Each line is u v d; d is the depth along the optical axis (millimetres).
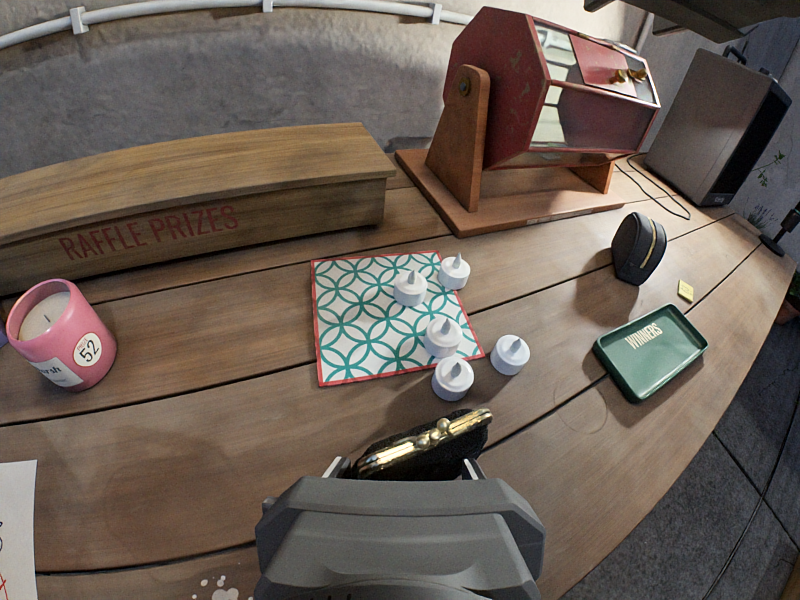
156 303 292
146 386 227
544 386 311
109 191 269
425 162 595
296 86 538
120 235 274
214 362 264
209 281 336
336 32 504
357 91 600
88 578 101
